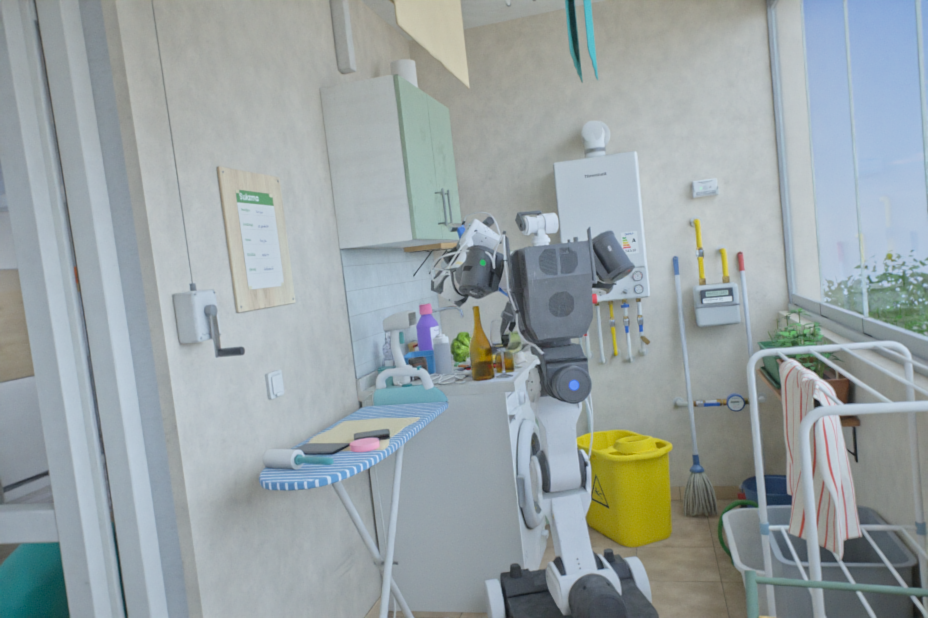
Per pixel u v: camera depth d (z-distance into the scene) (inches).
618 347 147.04
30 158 65.65
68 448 67.14
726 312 135.10
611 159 132.45
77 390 68.42
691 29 137.82
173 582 71.16
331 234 106.72
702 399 143.80
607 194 133.23
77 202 66.97
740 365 141.34
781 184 135.80
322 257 103.10
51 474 67.83
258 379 83.90
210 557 72.50
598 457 129.55
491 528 106.97
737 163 137.98
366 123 105.92
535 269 83.33
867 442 85.32
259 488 82.10
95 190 67.19
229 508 76.27
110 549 69.68
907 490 72.66
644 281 133.17
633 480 124.42
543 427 93.82
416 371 102.35
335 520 99.69
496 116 148.92
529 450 111.73
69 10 66.28
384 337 122.77
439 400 101.94
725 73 137.03
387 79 104.46
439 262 155.08
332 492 99.56
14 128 65.21
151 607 69.43
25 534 69.20
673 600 106.24
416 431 84.89
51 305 66.34
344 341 107.74
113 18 66.81
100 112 68.15
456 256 107.83
